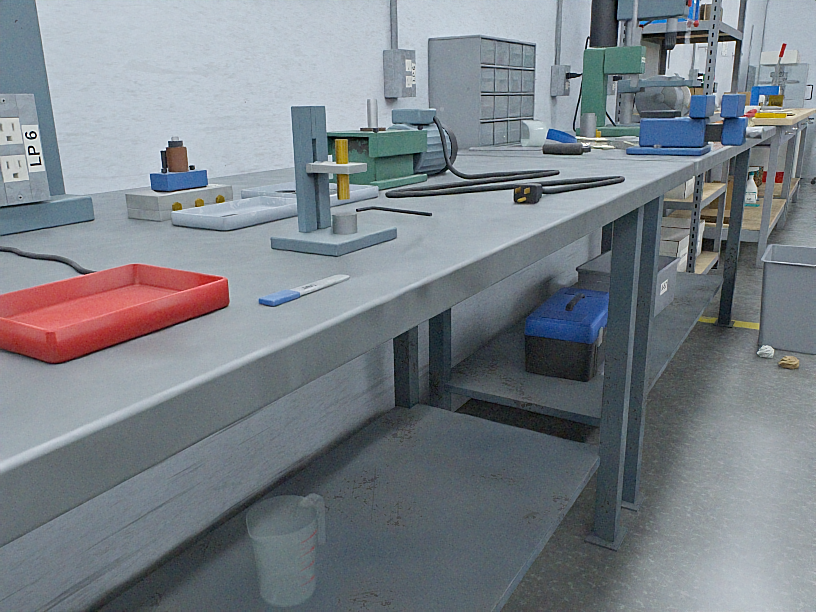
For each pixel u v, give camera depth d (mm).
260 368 385
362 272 557
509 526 1354
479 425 1777
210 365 364
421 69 1899
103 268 587
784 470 1967
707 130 1595
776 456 2044
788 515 1756
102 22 1085
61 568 1150
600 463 1619
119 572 1253
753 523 1726
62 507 291
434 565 1245
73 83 1058
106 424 305
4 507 270
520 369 2140
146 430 323
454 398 2353
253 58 1366
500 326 2613
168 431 335
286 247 642
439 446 1673
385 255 617
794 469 1971
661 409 2364
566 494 1460
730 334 3093
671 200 3502
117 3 1102
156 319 418
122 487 1234
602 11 2696
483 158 1620
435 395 2061
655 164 1402
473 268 601
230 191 908
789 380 2585
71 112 1061
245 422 1484
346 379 1788
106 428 304
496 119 1975
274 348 393
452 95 1906
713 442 2133
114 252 651
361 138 1074
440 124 1222
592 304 2178
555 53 2723
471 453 1637
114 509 1225
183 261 608
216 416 361
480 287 618
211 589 1193
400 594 1173
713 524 1725
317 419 1703
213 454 1415
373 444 1688
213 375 356
